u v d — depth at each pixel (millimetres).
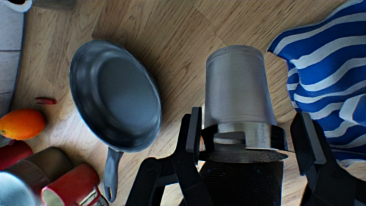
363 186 107
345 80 204
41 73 479
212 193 180
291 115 257
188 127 140
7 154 614
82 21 362
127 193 494
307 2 211
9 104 584
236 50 170
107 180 416
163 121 359
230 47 173
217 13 254
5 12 399
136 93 358
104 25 343
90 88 399
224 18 253
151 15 297
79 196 472
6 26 416
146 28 308
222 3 248
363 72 198
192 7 266
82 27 368
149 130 366
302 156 127
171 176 120
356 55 195
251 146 130
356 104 204
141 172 116
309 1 210
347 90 210
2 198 544
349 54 194
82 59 356
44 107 529
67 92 459
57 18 388
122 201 518
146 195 107
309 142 120
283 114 262
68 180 471
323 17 209
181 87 317
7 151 618
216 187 186
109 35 346
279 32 231
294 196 295
